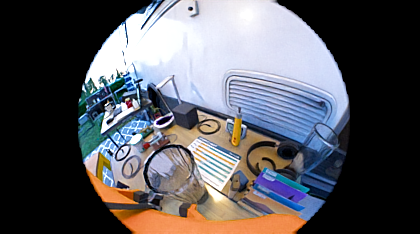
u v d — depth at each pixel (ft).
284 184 0.523
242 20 0.742
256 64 1.020
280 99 1.034
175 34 1.391
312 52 0.516
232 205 0.681
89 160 0.799
